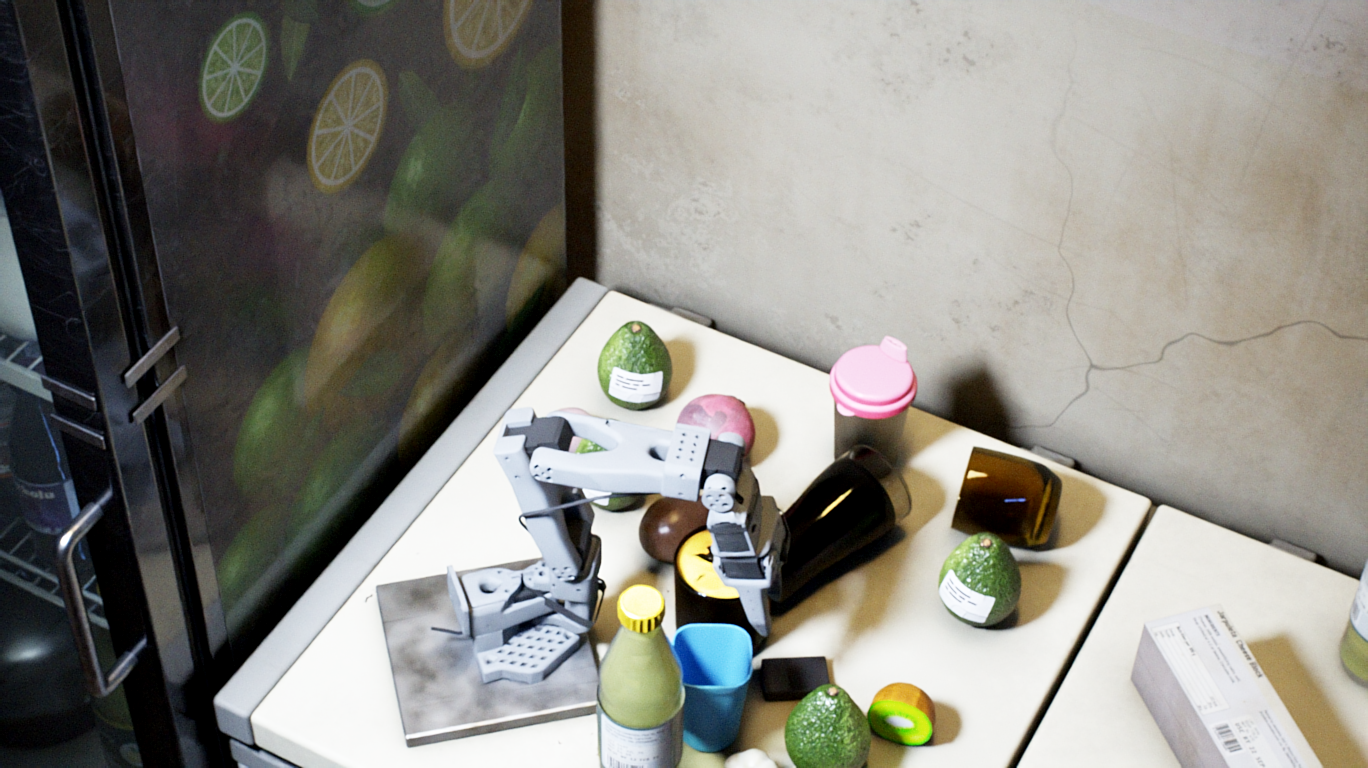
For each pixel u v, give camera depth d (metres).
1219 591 2.033
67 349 1.625
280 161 1.748
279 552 1.977
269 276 1.795
